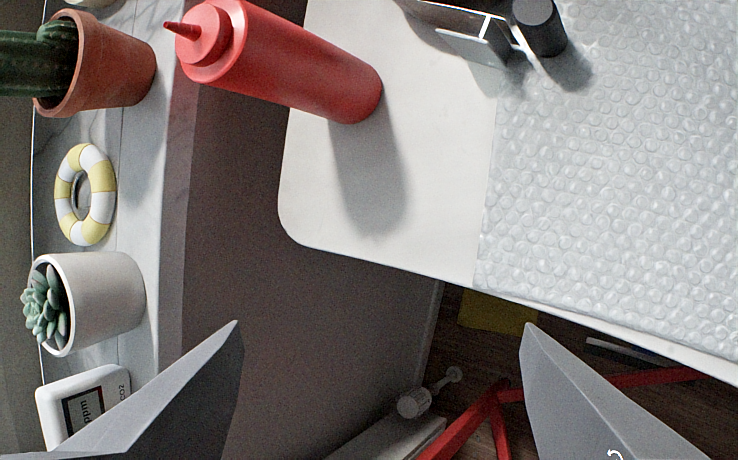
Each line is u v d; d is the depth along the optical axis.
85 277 0.306
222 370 0.112
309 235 0.398
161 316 0.365
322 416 0.815
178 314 0.381
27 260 0.426
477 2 0.236
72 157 0.322
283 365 0.654
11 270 0.415
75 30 0.205
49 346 0.338
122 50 0.236
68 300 0.322
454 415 1.181
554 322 0.972
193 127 0.305
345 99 0.291
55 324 0.311
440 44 0.278
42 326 0.312
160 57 0.263
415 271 0.366
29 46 0.191
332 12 0.300
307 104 0.279
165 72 0.266
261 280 0.541
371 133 0.334
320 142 0.357
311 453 0.833
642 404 0.936
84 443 0.080
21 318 0.449
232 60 0.204
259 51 0.208
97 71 0.226
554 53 0.237
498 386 1.005
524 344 0.119
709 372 0.281
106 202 0.329
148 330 0.372
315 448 0.839
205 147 0.385
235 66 0.208
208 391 0.106
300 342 0.667
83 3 0.248
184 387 0.095
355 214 0.370
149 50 0.258
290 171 0.381
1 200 0.370
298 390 0.715
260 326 0.576
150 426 0.085
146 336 0.376
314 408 0.780
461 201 0.325
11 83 0.199
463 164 0.312
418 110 0.309
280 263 0.557
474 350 1.091
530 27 0.205
